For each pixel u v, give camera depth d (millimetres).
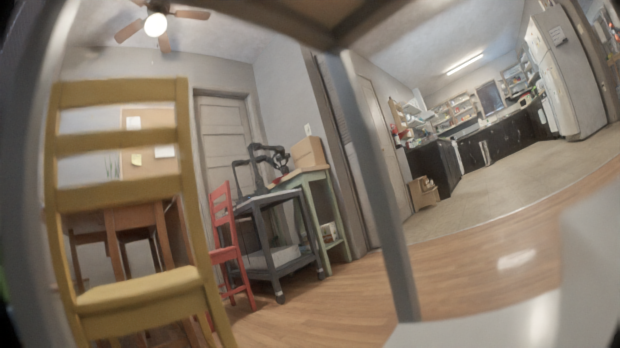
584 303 53
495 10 2799
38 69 67
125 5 1267
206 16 1718
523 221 983
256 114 2830
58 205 223
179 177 446
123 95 367
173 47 2116
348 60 510
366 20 437
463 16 3001
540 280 462
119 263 626
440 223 2048
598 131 1104
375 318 895
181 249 905
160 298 352
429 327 357
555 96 1860
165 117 1933
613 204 53
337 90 501
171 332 1163
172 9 1653
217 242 1735
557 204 814
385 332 752
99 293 321
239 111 2813
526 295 461
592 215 76
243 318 1329
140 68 1803
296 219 2596
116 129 350
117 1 1166
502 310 268
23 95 54
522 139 4300
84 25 1072
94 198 294
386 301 1018
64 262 210
